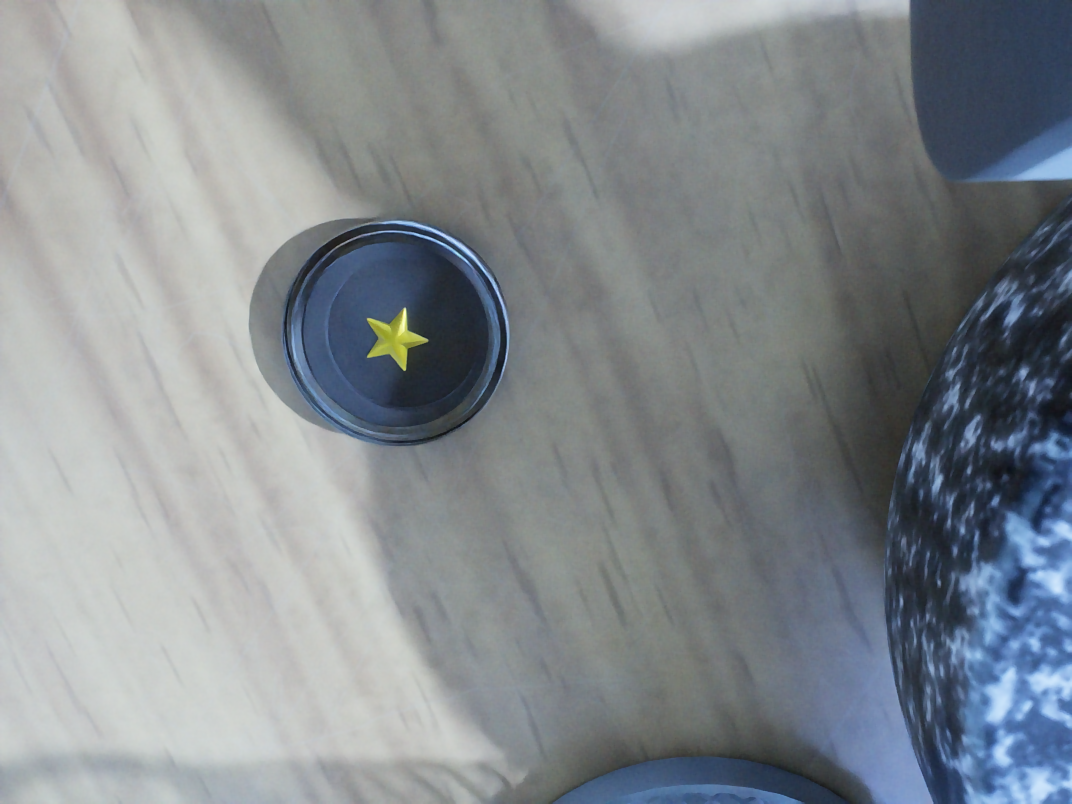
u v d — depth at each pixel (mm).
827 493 193
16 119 184
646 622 201
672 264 185
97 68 181
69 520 201
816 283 184
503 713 207
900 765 205
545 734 207
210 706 209
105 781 214
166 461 198
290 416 194
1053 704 124
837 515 194
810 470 192
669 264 185
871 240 182
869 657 200
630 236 184
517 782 210
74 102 183
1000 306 144
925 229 181
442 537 199
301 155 183
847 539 195
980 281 183
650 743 207
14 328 193
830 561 196
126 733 211
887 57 175
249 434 196
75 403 196
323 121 182
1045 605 121
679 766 203
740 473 193
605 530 197
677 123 179
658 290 186
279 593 203
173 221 187
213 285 189
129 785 214
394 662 205
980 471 129
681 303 186
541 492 196
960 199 180
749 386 189
